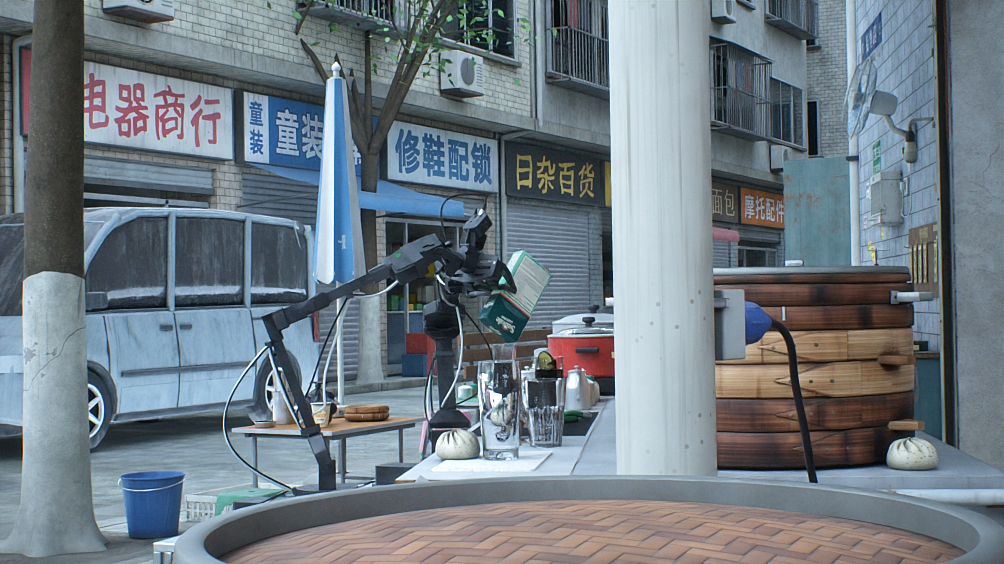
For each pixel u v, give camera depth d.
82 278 6.315
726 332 1.708
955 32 6.176
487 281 2.952
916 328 7.084
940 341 6.210
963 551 0.912
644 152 1.638
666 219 1.632
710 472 1.650
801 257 10.425
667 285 1.631
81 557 6.165
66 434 6.306
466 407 8.159
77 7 6.083
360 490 1.097
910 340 2.490
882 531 0.947
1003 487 2.248
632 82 1.646
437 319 3.533
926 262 6.687
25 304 6.283
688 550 0.820
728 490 1.124
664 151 1.633
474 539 0.859
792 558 0.815
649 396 1.634
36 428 6.287
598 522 0.893
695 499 1.136
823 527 0.922
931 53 6.574
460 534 0.877
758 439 2.347
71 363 6.295
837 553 0.837
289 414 6.780
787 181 10.482
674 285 1.631
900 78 7.409
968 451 6.147
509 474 2.390
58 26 6.055
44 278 6.225
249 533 0.990
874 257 8.393
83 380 6.353
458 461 2.566
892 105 7.002
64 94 6.106
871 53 8.360
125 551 6.298
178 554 0.834
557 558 0.804
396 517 0.992
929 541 0.933
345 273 7.846
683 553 0.813
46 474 6.287
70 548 6.282
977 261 6.154
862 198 8.845
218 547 0.936
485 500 1.147
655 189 1.634
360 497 1.094
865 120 7.063
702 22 1.659
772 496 1.103
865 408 2.376
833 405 2.347
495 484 1.149
